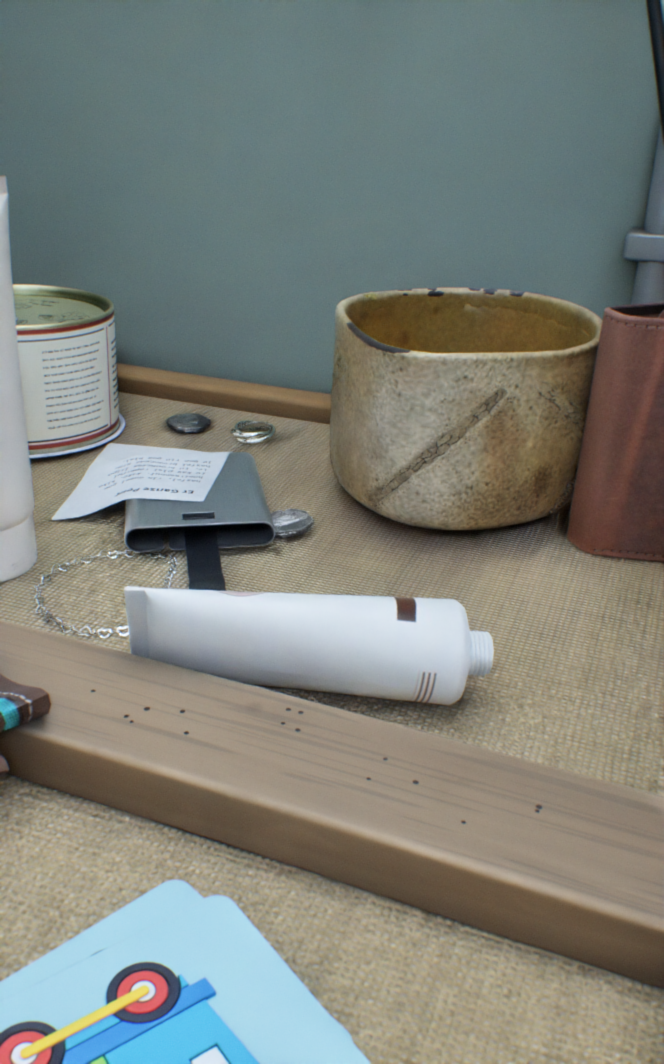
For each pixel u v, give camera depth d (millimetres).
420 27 526
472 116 535
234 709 309
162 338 653
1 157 641
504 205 547
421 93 539
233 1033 219
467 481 430
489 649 340
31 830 291
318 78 554
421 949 257
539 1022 239
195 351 648
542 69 514
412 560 442
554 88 516
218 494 464
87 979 232
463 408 416
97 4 581
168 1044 216
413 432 424
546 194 537
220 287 624
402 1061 229
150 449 545
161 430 576
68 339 514
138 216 625
